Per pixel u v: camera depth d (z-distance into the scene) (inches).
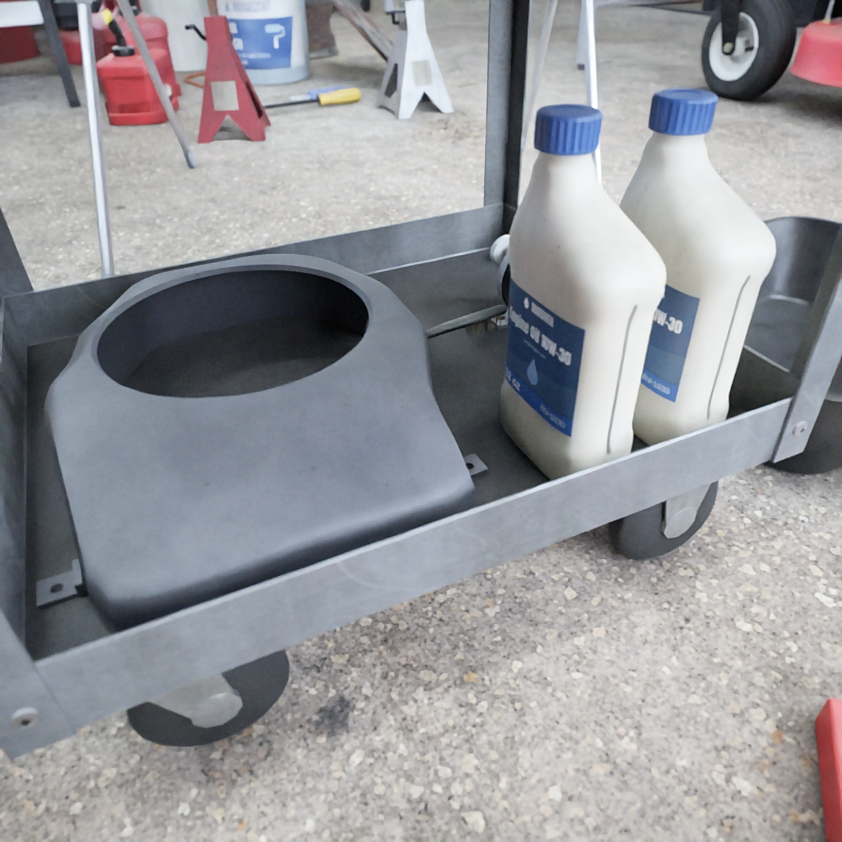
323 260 23.89
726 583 21.80
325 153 62.04
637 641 20.15
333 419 16.90
